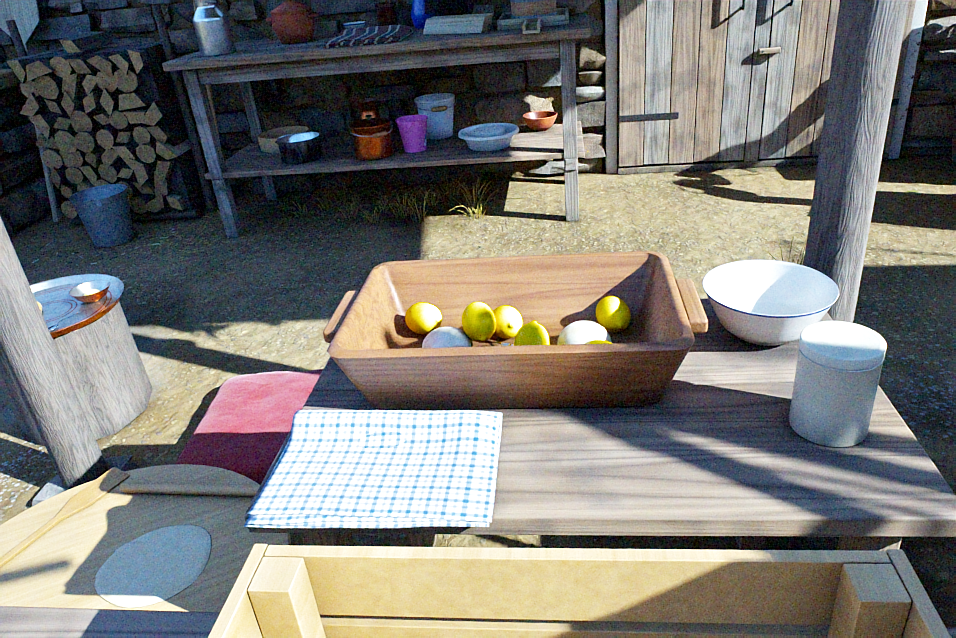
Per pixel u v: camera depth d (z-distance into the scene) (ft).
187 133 11.870
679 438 3.058
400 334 3.942
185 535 4.401
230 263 10.250
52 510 4.736
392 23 11.058
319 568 1.337
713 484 2.791
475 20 9.734
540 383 3.197
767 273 3.917
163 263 10.482
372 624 1.404
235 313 8.766
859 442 2.920
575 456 3.012
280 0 11.582
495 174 12.775
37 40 12.405
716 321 3.920
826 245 4.281
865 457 2.850
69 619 1.734
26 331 5.175
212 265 10.242
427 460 3.045
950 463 5.371
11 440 6.719
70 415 5.565
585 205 11.119
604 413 3.262
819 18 10.871
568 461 2.988
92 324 6.341
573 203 10.420
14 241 12.001
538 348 3.061
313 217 11.739
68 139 11.595
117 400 6.660
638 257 3.860
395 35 9.736
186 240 11.285
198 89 10.143
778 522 2.612
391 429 3.201
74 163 11.814
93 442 5.814
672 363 3.048
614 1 11.108
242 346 7.994
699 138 11.905
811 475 2.787
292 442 3.216
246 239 11.083
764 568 1.230
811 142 11.761
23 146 12.531
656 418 3.195
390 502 2.821
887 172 11.286
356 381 3.282
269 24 11.911
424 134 10.787
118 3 11.869
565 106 9.771
